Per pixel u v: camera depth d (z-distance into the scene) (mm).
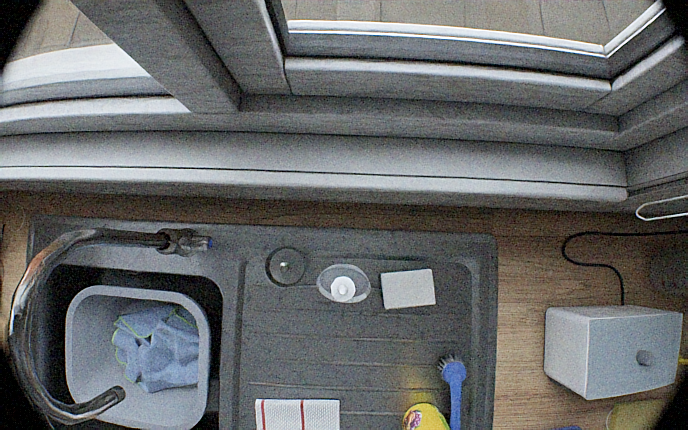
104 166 415
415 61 306
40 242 587
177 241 514
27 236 591
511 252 590
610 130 360
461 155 415
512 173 412
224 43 265
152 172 412
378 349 572
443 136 408
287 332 575
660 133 340
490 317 572
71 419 286
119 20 198
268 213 598
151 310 726
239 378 564
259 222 596
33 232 589
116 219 593
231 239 590
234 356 563
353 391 562
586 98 325
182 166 413
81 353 624
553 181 412
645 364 421
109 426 619
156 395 678
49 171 412
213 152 415
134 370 688
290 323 577
